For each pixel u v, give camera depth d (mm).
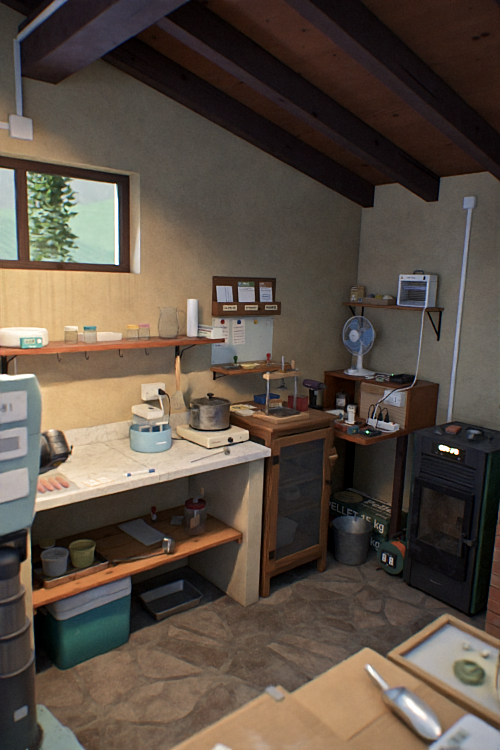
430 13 2029
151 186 2897
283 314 3630
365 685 1338
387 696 1249
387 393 3465
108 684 2424
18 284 2555
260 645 2716
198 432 2921
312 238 3689
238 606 3029
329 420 3182
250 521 2945
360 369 3826
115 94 2702
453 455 2956
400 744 1170
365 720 1231
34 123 2490
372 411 3630
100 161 2707
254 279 3417
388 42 2171
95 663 2551
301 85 2651
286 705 1237
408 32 2160
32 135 2493
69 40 2033
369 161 3112
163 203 2956
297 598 3124
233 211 3251
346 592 3199
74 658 2520
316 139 3304
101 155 2705
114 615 2625
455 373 3492
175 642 2715
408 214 3664
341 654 2667
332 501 3948
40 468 1788
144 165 2855
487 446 2895
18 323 2582
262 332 3533
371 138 3017
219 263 3246
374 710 1261
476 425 3428
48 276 2635
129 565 2605
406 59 2254
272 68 2529
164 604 3022
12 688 1729
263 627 2854
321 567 3392
